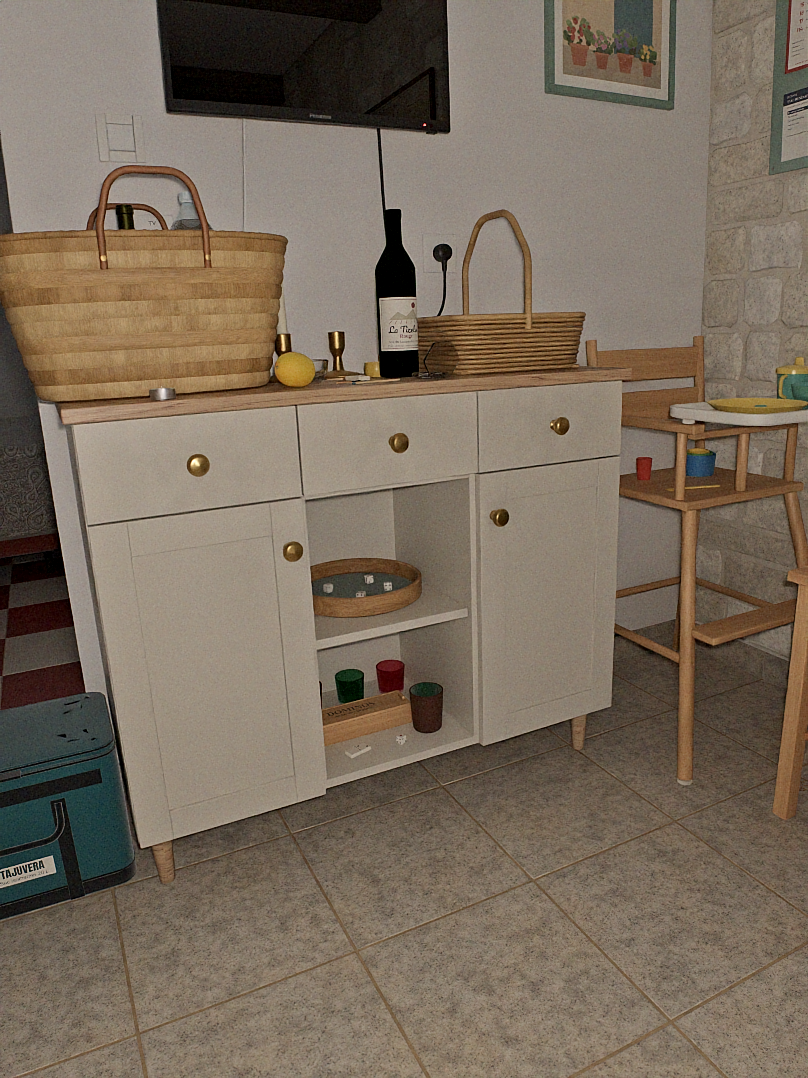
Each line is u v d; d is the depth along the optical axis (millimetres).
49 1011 1068
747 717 1819
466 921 1222
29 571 3268
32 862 1245
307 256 1538
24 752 1243
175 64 1234
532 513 1453
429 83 1432
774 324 1842
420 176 1605
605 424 1476
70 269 1067
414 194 1608
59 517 1438
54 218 1322
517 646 1509
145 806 1228
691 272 1993
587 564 1544
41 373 1128
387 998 1080
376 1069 969
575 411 1437
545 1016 1038
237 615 1235
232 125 1418
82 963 1156
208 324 1171
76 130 1306
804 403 1457
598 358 1748
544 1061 970
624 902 1246
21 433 3519
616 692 1978
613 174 1818
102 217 1046
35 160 1288
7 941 1202
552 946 1162
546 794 1555
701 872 1305
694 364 1885
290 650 1283
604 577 1563
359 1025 1037
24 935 1215
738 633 1536
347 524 1678
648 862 1339
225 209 1447
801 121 1664
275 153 1464
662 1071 946
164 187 1391
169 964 1152
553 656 1558
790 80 1669
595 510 1522
